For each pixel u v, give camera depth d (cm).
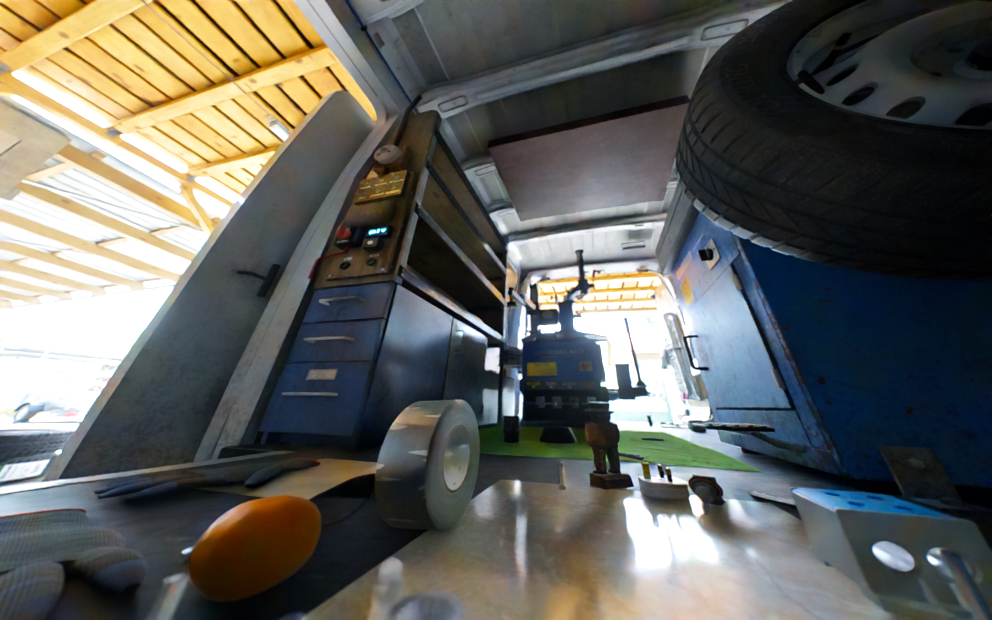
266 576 15.5
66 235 353.7
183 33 182.0
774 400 51.6
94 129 235.4
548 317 262.3
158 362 71.9
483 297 180.2
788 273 52.3
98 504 29.4
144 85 214.3
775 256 54.4
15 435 151.8
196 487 32.9
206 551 15.4
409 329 90.2
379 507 22.6
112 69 204.8
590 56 125.9
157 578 17.5
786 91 36.3
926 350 42.2
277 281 101.5
